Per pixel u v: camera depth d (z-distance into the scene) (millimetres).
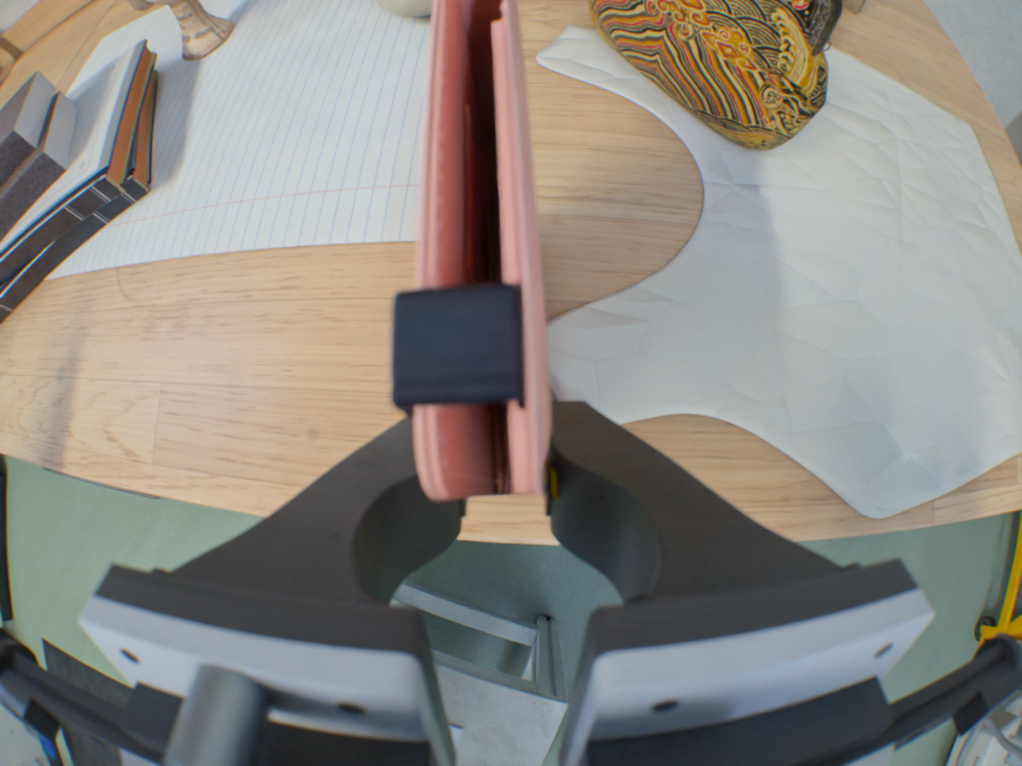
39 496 1152
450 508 96
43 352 223
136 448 204
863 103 217
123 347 216
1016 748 435
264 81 245
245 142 235
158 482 200
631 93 223
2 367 226
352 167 224
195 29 240
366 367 204
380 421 199
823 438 184
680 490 80
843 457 181
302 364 206
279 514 74
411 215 215
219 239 222
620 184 213
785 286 198
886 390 185
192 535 1097
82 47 307
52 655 1028
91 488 1143
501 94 56
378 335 206
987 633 800
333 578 62
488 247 128
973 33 308
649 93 222
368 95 233
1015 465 169
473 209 85
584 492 89
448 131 64
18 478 1173
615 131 219
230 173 231
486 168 135
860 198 204
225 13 272
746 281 199
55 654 1030
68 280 231
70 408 213
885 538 976
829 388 188
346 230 216
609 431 98
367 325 207
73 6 334
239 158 232
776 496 182
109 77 217
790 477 183
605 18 207
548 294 204
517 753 537
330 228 217
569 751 56
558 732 955
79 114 213
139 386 211
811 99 156
